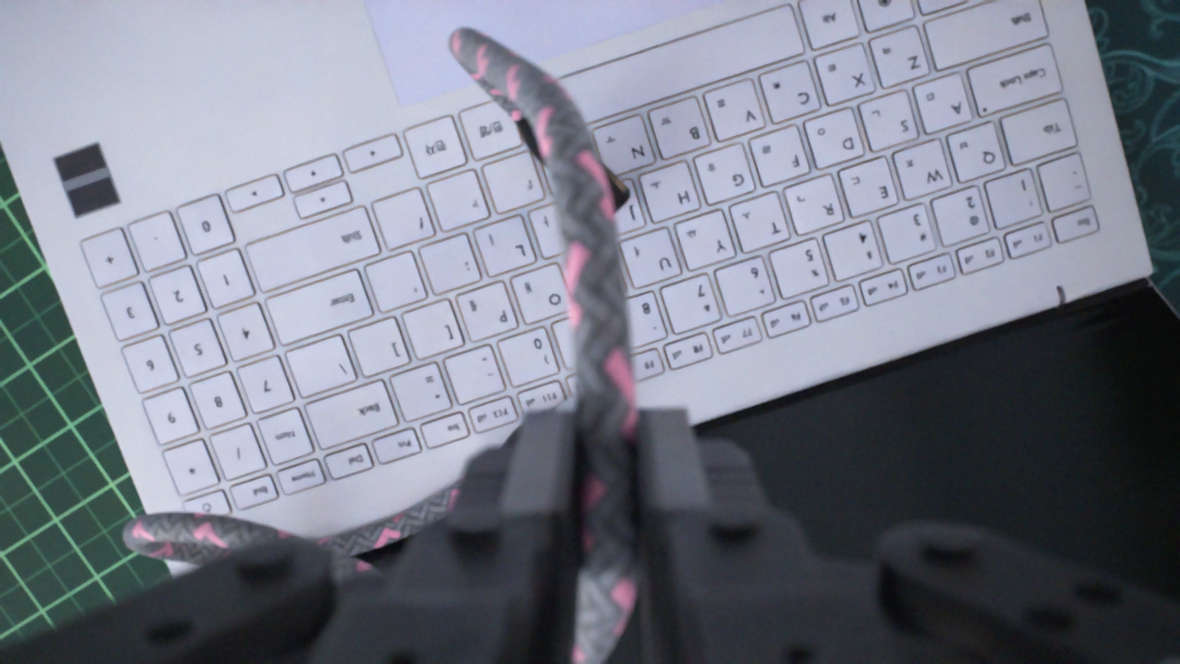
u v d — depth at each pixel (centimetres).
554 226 33.4
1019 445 31.9
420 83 32.7
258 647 8.2
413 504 34.6
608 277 13.0
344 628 6.8
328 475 34.4
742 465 12.3
